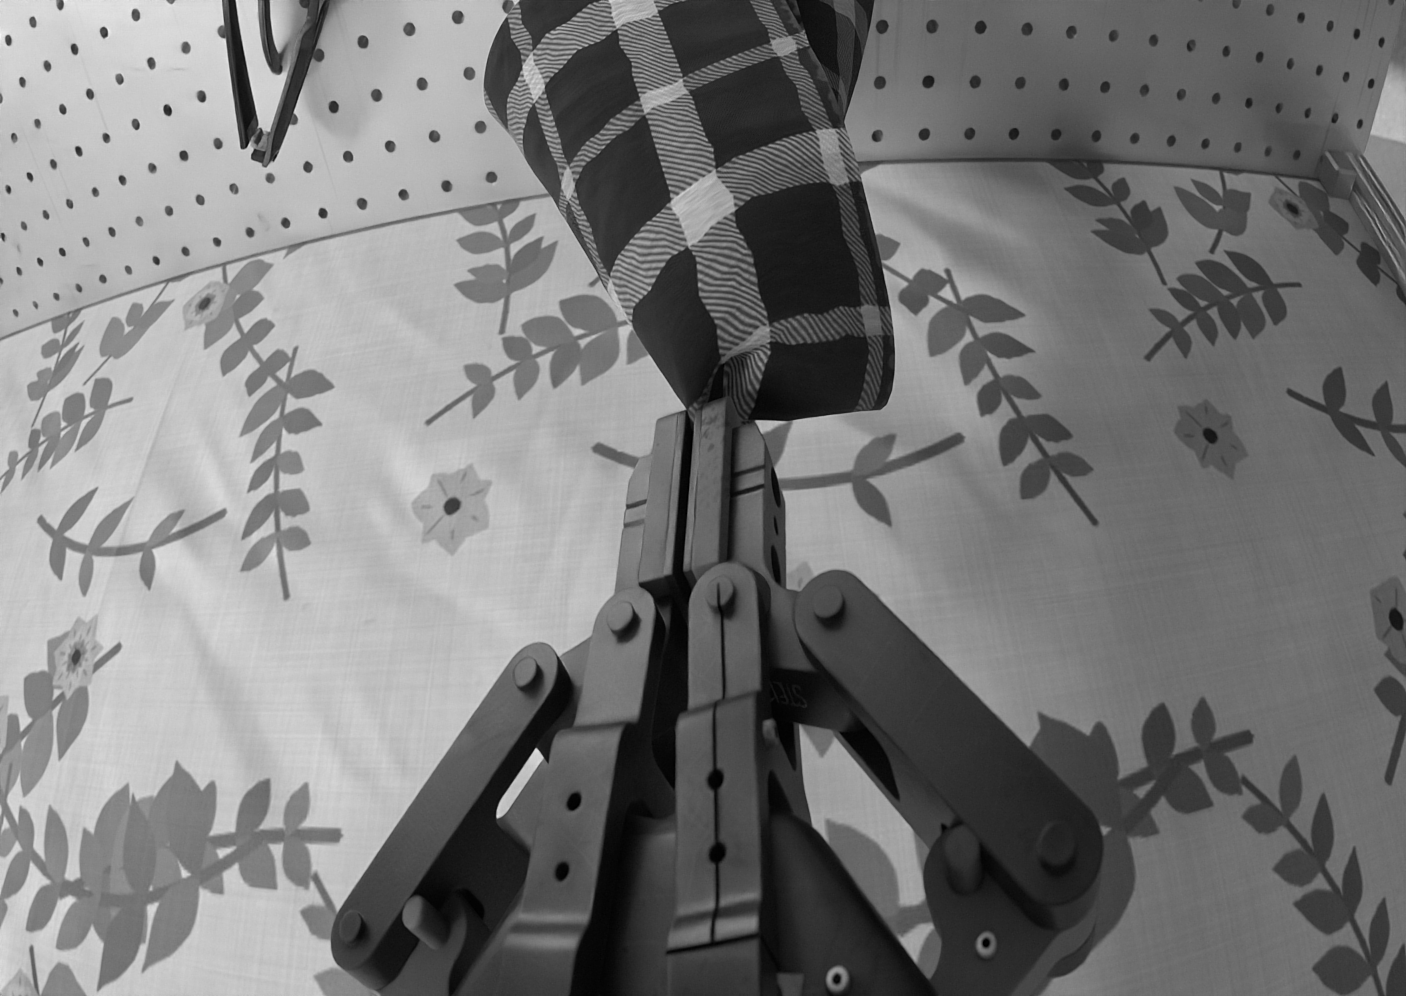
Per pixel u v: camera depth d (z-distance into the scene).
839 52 0.252
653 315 0.179
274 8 0.338
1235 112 0.391
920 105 0.399
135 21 0.323
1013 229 0.387
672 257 0.178
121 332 0.410
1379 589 0.270
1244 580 0.280
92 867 0.247
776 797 0.126
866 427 0.329
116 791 0.264
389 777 0.266
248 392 0.369
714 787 0.113
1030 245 0.381
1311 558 0.281
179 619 0.304
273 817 0.259
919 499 0.310
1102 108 0.396
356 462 0.339
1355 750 0.238
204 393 0.372
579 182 0.201
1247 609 0.274
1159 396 0.329
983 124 0.406
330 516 0.325
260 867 0.250
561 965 0.102
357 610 0.301
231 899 0.244
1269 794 0.237
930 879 0.107
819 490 0.315
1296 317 0.350
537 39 0.215
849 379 0.180
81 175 0.372
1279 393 0.326
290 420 0.356
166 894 0.243
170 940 0.234
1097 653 0.272
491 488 0.327
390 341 0.376
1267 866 0.225
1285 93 0.378
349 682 0.286
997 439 0.322
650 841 0.119
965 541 0.299
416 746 0.272
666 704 0.148
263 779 0.267
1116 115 0.399
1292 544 0.286
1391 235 0.363
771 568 0.151
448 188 0.420
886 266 0.377
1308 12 0.343
